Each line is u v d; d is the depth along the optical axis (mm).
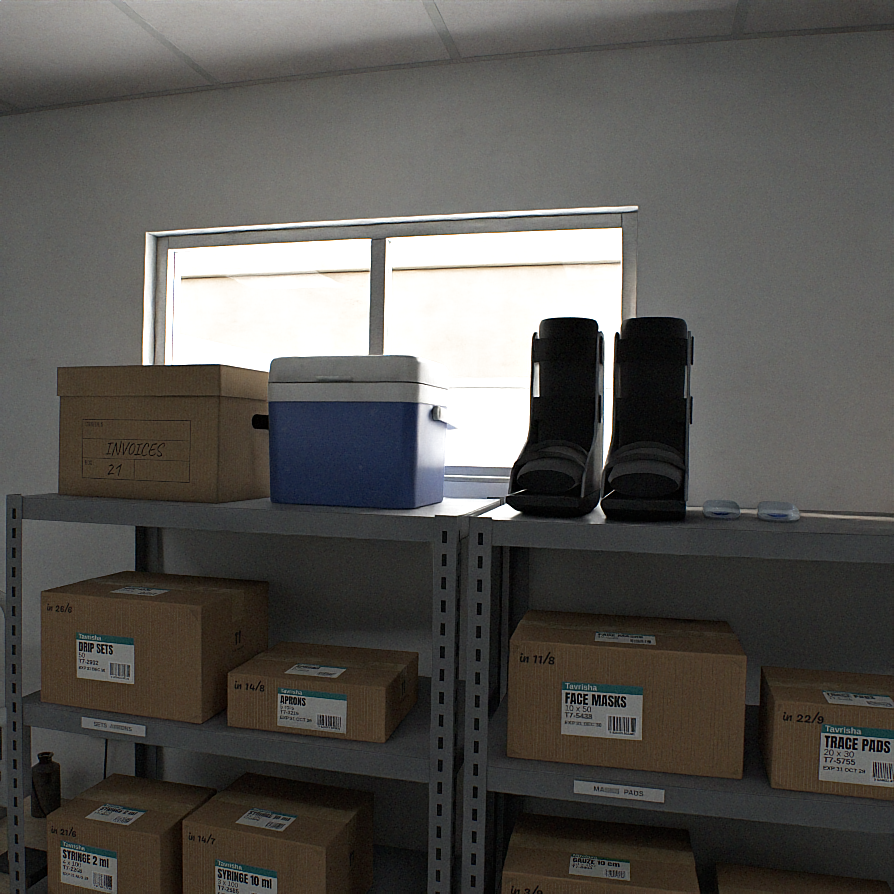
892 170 1548
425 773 1303
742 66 1617
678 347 1437
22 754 1498
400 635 1800
